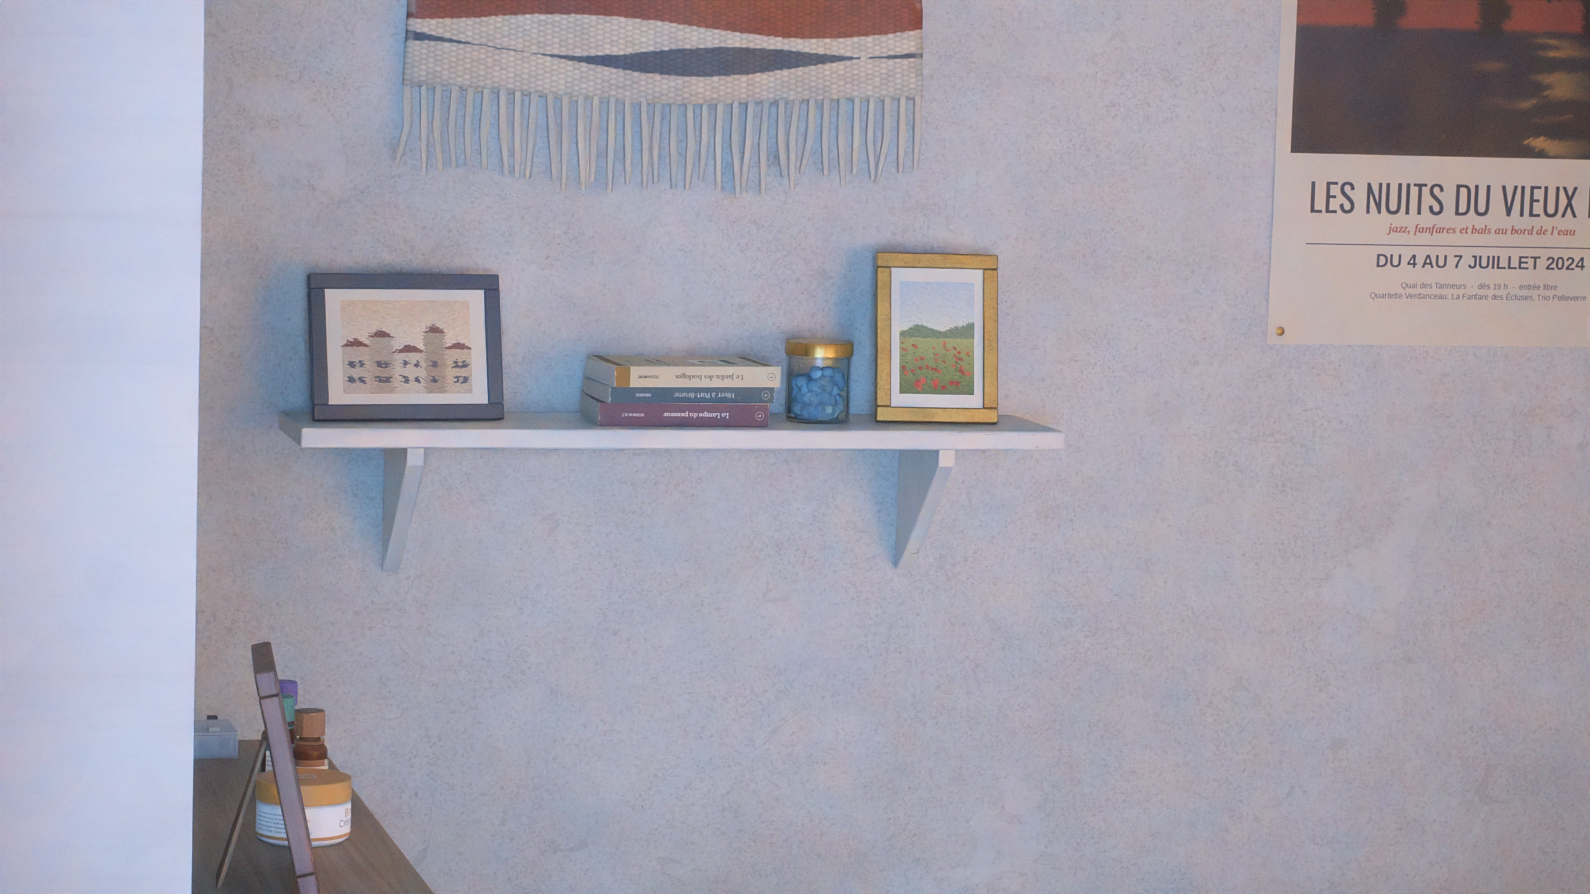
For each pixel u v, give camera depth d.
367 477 4.201
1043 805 4.431
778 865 4.361
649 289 4.255
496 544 4.243
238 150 4.129
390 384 4.094
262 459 4.171
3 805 2.345
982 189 4.335
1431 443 4.500
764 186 4.252
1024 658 4.406
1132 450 4.411
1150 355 4.405
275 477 4.176
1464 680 4.542
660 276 4.256
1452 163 4.464
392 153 4.170
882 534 4.349
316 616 4.203
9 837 2.348
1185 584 4.444
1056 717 4.423
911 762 4.386
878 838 4.386
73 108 2.312
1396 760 4.532
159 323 2.337
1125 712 4.443
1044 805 4.431
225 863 2.485
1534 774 4.577
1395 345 4.476
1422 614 4.520
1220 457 4.438
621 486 4.270
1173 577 4.440
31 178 2.310
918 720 4.383
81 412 2.332
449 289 4.124
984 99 4.325
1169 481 4.426
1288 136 4.414
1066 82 4.346
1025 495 4.386
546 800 4.287
